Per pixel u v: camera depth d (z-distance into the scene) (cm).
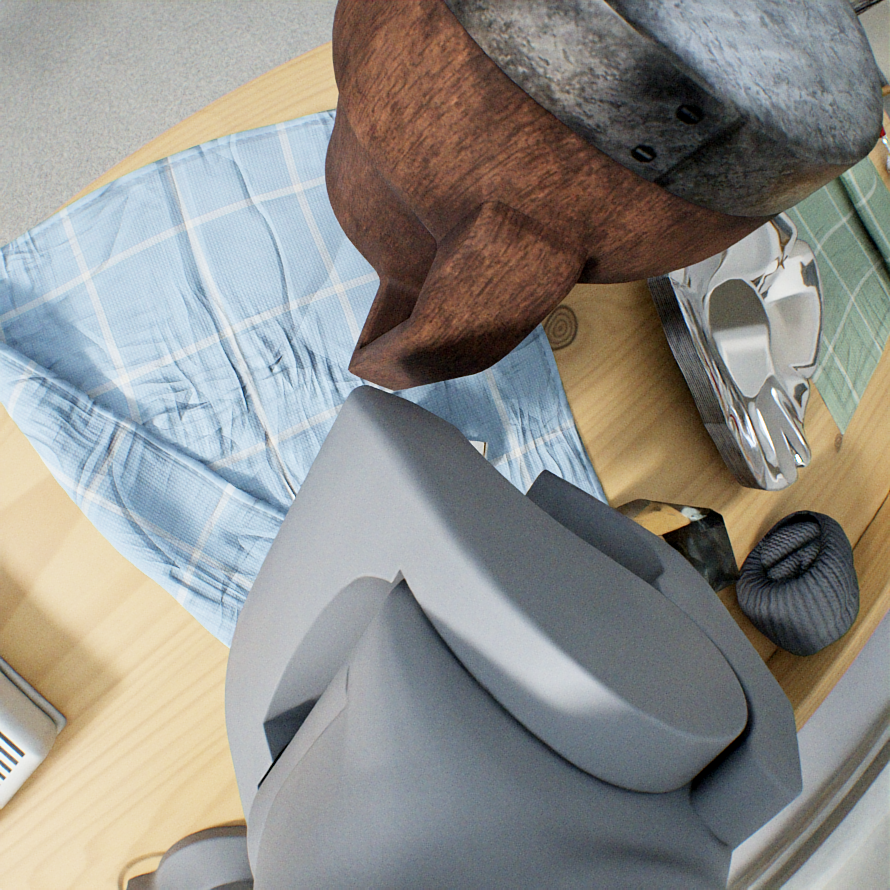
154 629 22.1
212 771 22.9
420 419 11.8
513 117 9.1
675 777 5.9
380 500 8.9
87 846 21.2
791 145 7.3
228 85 94.3
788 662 29.0
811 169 7.9
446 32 8.4
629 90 7.4
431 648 6.9
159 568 20.6
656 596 9.0
